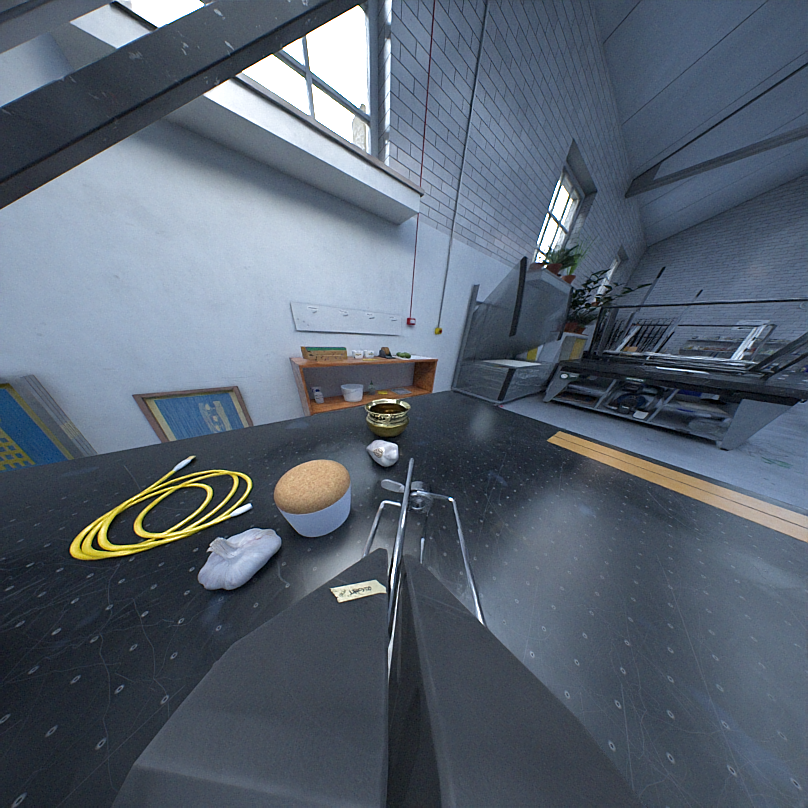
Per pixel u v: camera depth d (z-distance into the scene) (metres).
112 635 0.155
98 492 0.278
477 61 1.425
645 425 2.458
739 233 4.680
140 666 0.142
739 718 0.137
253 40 0.219
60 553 0.206
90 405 1.144
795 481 1.539
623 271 5.519
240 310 1.323
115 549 0.206
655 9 1.780
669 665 0.158
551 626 0.176
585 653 0.162
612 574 0.219
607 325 2.762
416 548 0.232
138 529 0.229
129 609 0.170
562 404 3.080
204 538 0.228
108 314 1.034
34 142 0.182
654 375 2.132
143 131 0.866
